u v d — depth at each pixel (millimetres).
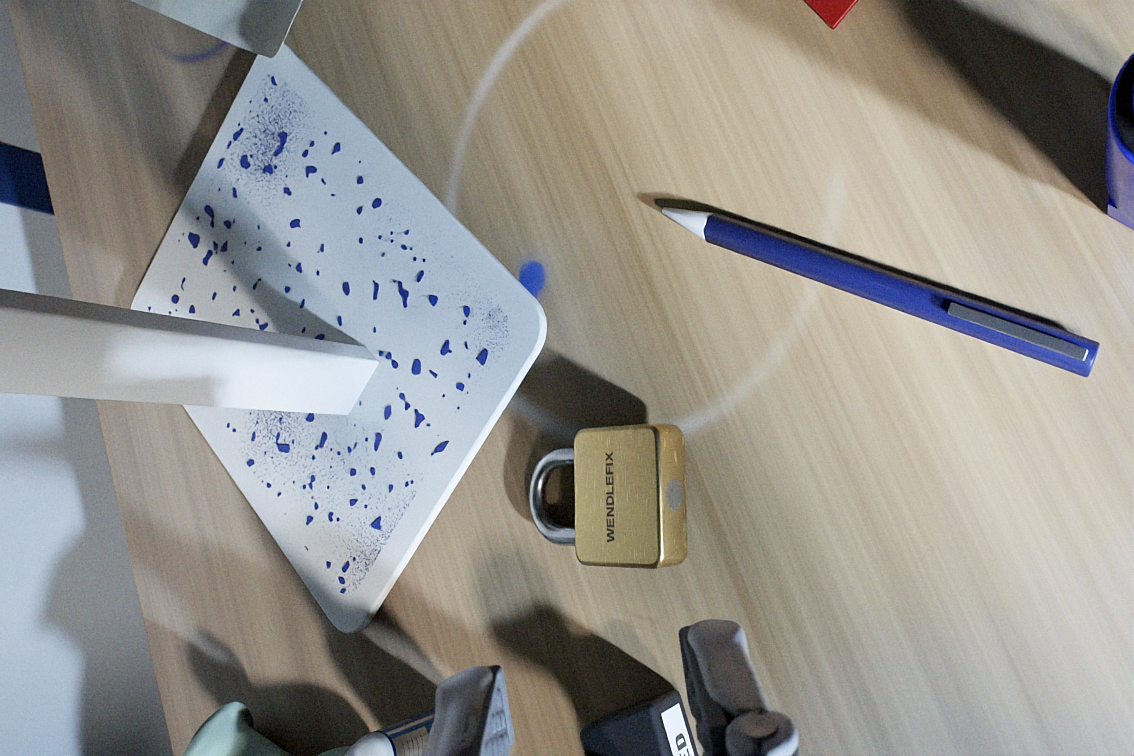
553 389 319
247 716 363
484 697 174
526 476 321
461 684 177
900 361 265
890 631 261
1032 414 248
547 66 331
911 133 269
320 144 370
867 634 264
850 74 279
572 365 316
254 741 349
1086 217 246
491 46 344
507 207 335
